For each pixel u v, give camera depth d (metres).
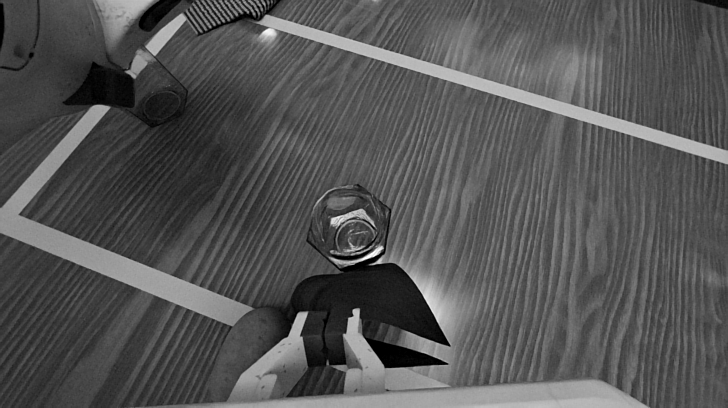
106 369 0.241
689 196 0.326
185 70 0.357
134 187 0.300
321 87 0.357
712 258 0.301
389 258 0.285
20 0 0.063
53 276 0.265
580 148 0.342
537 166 0.331
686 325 0.275
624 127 0.356
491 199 0.313
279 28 0.389
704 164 0.342
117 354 0.246
